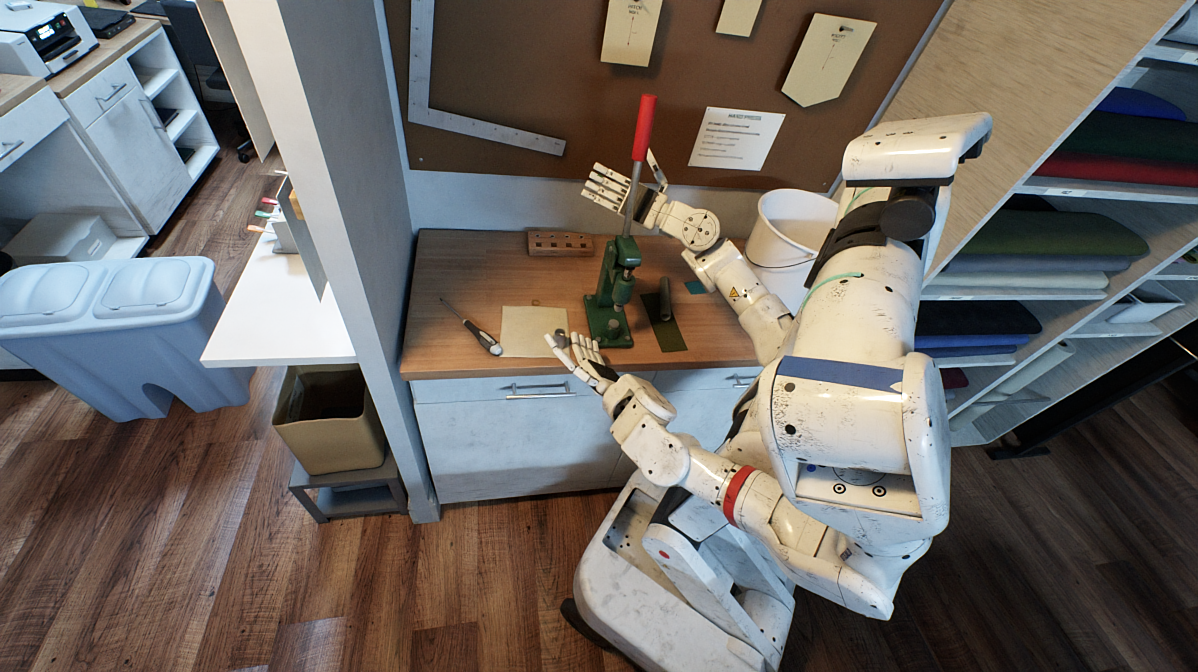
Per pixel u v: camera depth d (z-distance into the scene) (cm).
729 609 112.4
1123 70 76.5
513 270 121.2
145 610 133.2
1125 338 167.5
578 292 119.5
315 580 144.5
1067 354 172.2
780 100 114.4
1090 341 177.2
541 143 111.2
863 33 102.6
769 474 71.5
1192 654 172.2
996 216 120.5
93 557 139.5
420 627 140.7
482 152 112.3
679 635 117.0
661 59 102.7
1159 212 122.8
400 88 98.7
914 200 44.4
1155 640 173.5
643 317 117.1
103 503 149.3
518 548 159.9
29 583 133.1
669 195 132.5
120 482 154.1
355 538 154.0
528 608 148.5
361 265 76.0
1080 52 81.8
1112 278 132.4
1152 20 72.9
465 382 106.7
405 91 99.3
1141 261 126.4
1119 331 153.9
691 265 93.9
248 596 139.1
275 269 105.8
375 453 133.5
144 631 130.1
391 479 139.0
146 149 213.6
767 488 64.7
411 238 125.5
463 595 148.0
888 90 117.0
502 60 97.7
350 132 71.3
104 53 194.3
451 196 121.7
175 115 246.9
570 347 106.8
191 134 262.8
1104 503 211.8
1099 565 190.5
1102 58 78.9
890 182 44.8
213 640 131.2
